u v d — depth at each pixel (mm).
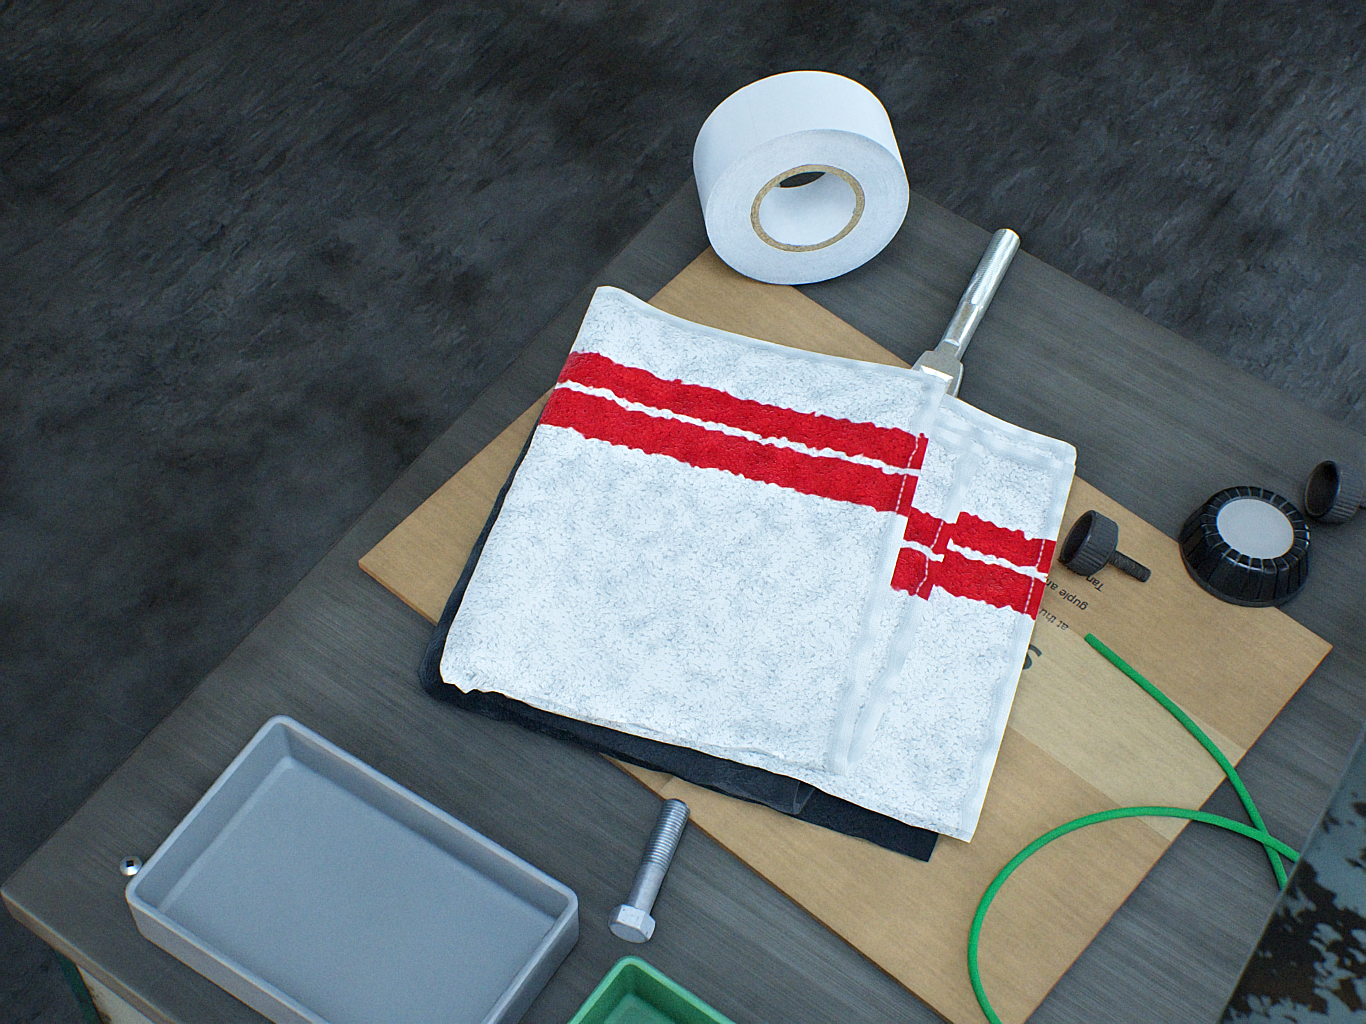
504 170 2104
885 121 977
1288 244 2073
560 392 934
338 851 862
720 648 875
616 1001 828
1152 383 986
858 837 867
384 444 1942
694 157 990
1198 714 897
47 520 1897
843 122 951
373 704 898
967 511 924
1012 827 871
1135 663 909
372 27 2195
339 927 846
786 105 955
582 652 870
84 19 2194
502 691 867
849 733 851
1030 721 895
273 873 857
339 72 2164
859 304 1006
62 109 2134
